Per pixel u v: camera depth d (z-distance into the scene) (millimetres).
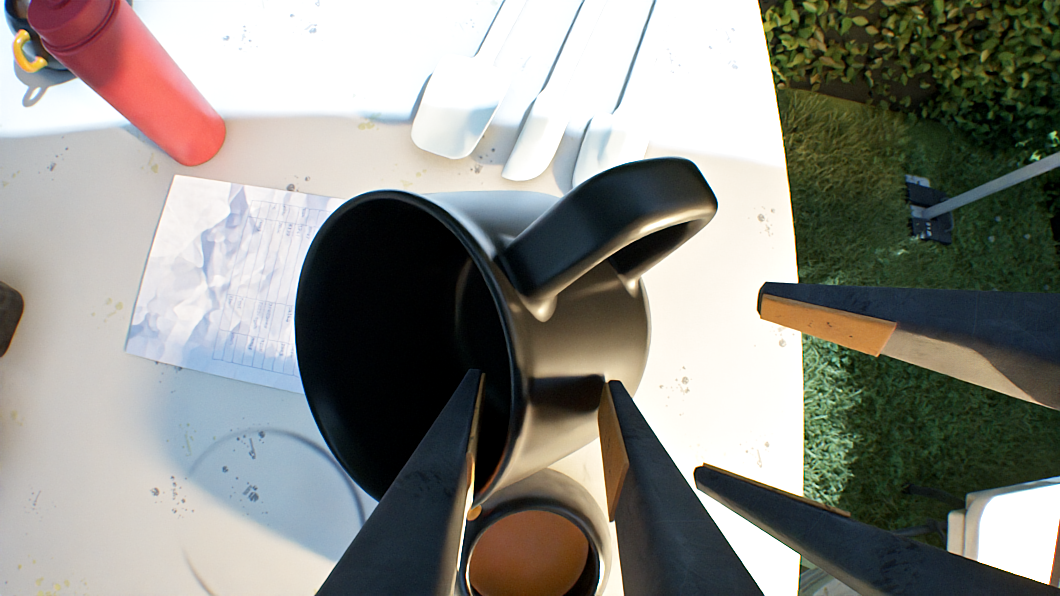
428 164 383
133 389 331
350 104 385
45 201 345
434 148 370
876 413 1122
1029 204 1366
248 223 360
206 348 342
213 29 386
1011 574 72
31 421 315
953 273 1272
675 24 431
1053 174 1334
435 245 190
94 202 350
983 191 1066
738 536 357
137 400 330
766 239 401
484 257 109
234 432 335
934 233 1250
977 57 990
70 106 361
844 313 115
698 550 79
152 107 281
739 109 421
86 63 223
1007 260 1282
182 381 336
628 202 97
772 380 381
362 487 144
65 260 340
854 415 1120
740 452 369
